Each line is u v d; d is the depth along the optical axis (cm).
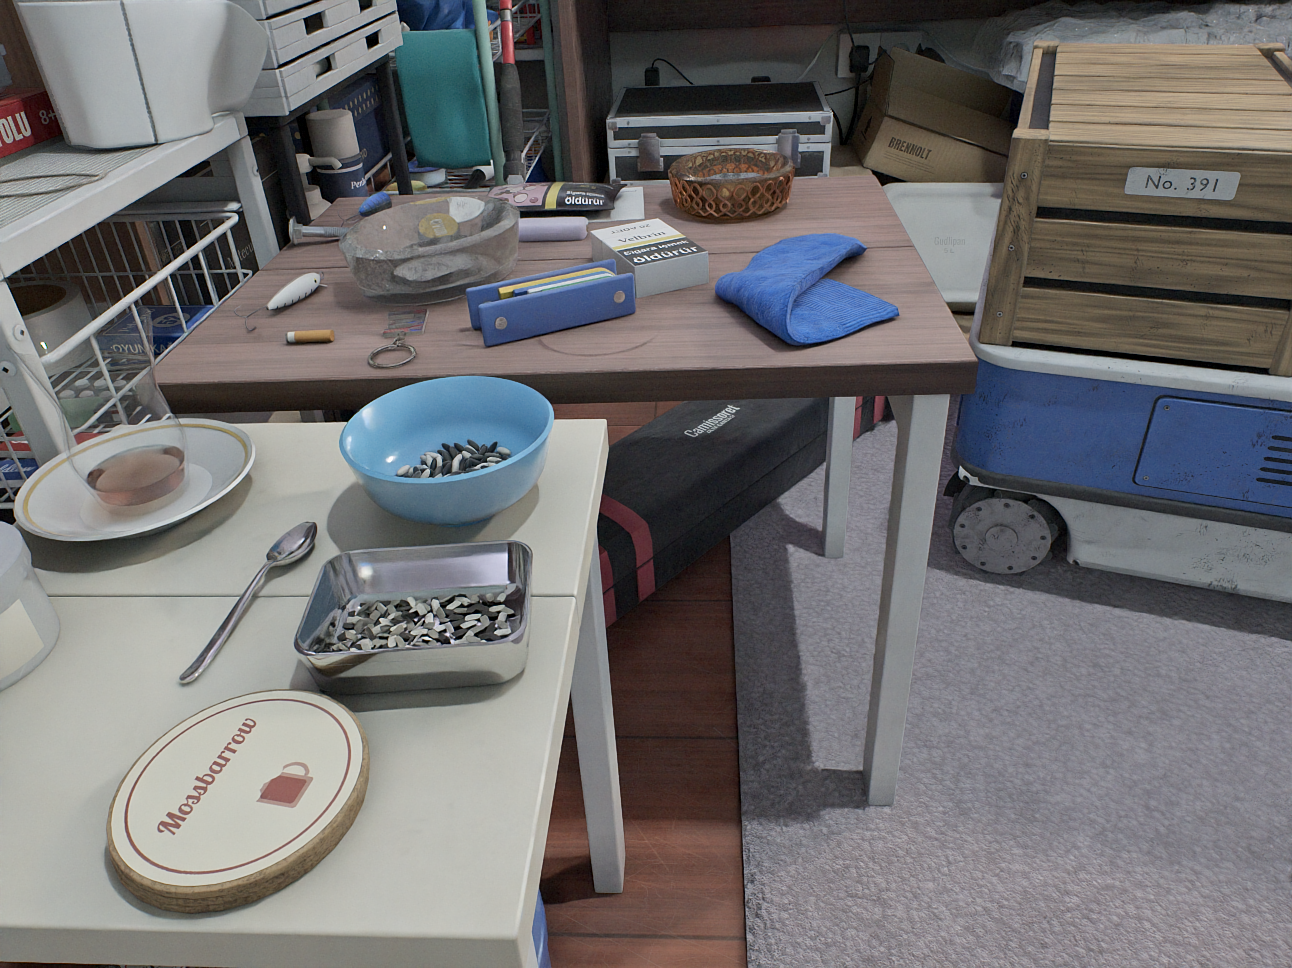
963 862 73.6
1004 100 166.9
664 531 99.0
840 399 95.0
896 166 158.6
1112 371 84.0
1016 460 92.2
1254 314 79.3
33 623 39.0
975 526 99.3
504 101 117.4
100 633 41.0
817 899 71.5
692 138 150.9
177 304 67.5
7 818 32.9
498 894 29.7
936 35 187.1
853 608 99.0
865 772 79.2
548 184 83.4
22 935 29.7
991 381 89.4
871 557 106.0
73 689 38.1
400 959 29.4
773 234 74.8
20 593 38.3
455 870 30.4
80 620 41.8
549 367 56.9
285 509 48.5
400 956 29.3
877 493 116.6
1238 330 80.4
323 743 33.6
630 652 95.8
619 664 94.4
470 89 117.4
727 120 148.9
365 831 31.8
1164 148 75.4
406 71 116.3
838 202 80.8
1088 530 93.4
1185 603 97.4
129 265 85.6
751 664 92.7
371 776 33.8
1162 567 92.6
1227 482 85.6
